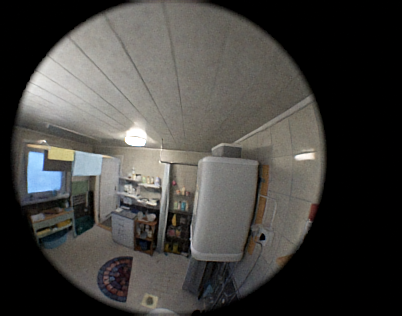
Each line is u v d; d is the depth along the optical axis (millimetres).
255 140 664
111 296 708
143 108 595
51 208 1390
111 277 1019
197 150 1925
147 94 457
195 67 281
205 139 1134
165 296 861
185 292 930
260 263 347
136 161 2258
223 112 533
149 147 2138
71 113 637
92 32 148
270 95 304
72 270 864
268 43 130
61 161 1144
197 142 1317
